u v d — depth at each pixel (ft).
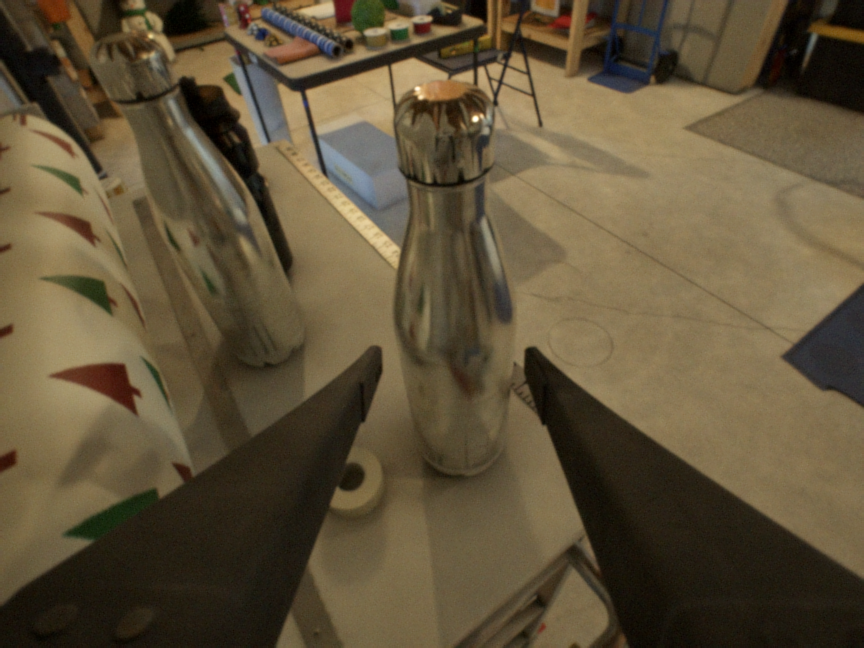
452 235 0.740
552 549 1.158
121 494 0.825
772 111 8.766
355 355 1.632
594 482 0.303
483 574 1.129
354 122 8.214
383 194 7.166
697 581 0.208
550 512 1.220
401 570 1.147
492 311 0.839
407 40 5.785
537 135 8.687
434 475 1.311
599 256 6.213
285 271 1.892
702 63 9.547
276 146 2.782
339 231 2.148
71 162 1.869
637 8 10.147
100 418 0.929
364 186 7.280
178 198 1.123
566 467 0.377
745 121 8.556
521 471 1.302
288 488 0.283
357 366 0.507
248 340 1.477
